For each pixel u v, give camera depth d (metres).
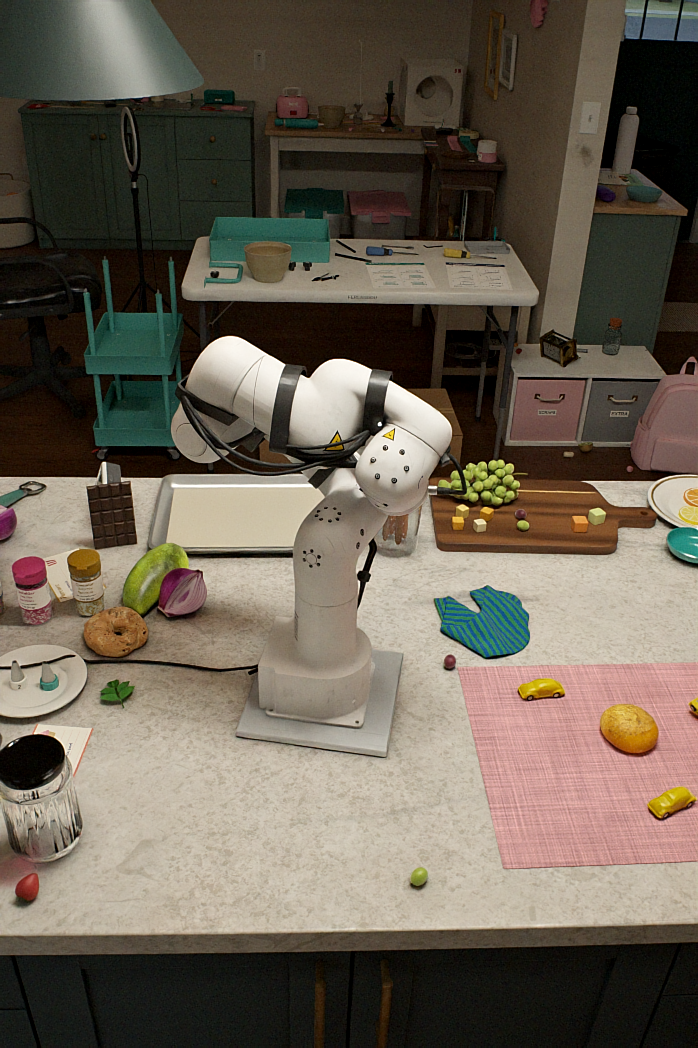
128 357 3.414
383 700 1.282
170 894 1.032
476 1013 1.169
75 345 4.610
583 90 3.493
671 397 3.564
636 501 1.762
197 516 1.661
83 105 5.546
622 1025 1.185
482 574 1.552
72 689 1.275
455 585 1.525
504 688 1.324
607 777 1.192
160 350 3.428
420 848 1.094
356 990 1.116
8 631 1.393
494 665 1.365
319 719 1.241
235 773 1.180
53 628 1.402
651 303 4.020
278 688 1.223
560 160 3.695
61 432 3.854
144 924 1.000
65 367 4.132
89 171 5.622
